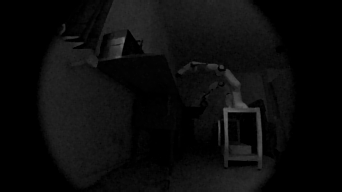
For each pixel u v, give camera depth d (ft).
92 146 2.227
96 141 2.341
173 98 3.680
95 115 2.336
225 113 4.379
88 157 2.106
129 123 3.680
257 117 3.926
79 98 1.959
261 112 6.179
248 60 10.523
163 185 2.023
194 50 10.033
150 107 3.766
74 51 1.805
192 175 3.246
